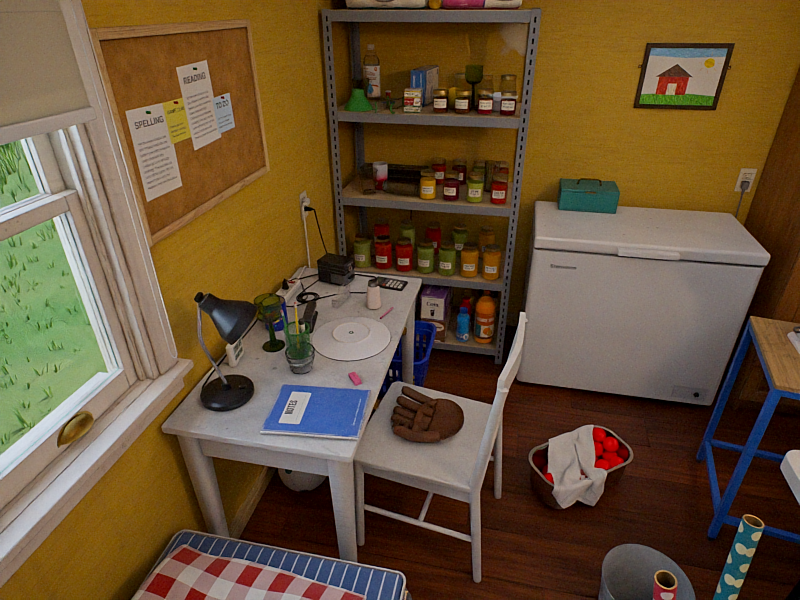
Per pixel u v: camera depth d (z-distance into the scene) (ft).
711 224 7.913
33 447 3.618
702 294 7.435
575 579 5.966
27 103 3.015
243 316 4.441
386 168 8.622
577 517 6.678
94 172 3.694
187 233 4.827
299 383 5.152
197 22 4.555
